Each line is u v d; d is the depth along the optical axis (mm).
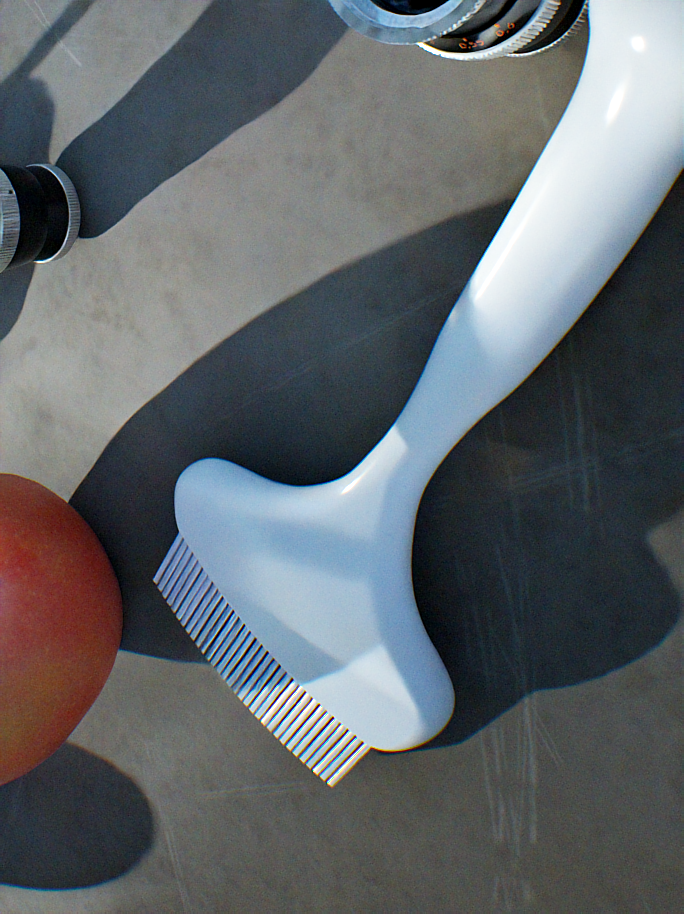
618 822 160
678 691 155
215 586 212
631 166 145
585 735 166
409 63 197
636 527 163
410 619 178
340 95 208
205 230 233
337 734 189
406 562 181
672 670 157
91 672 215
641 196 147
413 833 189
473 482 185
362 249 204
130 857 247
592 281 156
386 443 182
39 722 203
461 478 187
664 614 158
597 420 169
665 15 129
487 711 180
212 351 231
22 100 280
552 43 168
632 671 161
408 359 196
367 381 202
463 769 183
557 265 156
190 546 213
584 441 170
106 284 256
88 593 221
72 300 265
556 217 155
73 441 264
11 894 283
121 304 252
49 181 254
